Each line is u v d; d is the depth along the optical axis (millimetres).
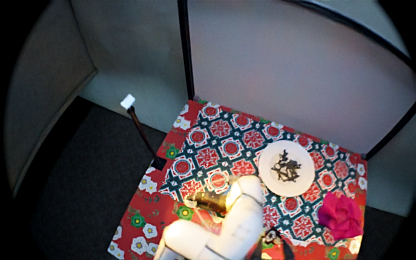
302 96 804
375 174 1071
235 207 383
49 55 940
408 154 747
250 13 587
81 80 1389
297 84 765
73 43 1123
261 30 630
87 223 1410
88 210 1483
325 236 682
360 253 1194
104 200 1556
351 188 799
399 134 711
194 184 839
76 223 1391
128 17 909
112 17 937
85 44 1255
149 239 700
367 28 389
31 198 1436
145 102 1640
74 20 1008
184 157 910
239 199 444
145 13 856
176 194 813
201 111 1057
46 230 1271
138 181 1680
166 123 1793
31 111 943
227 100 1031
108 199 1565
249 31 654
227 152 925
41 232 1239
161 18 859
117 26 995
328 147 935
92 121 2056
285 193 772
